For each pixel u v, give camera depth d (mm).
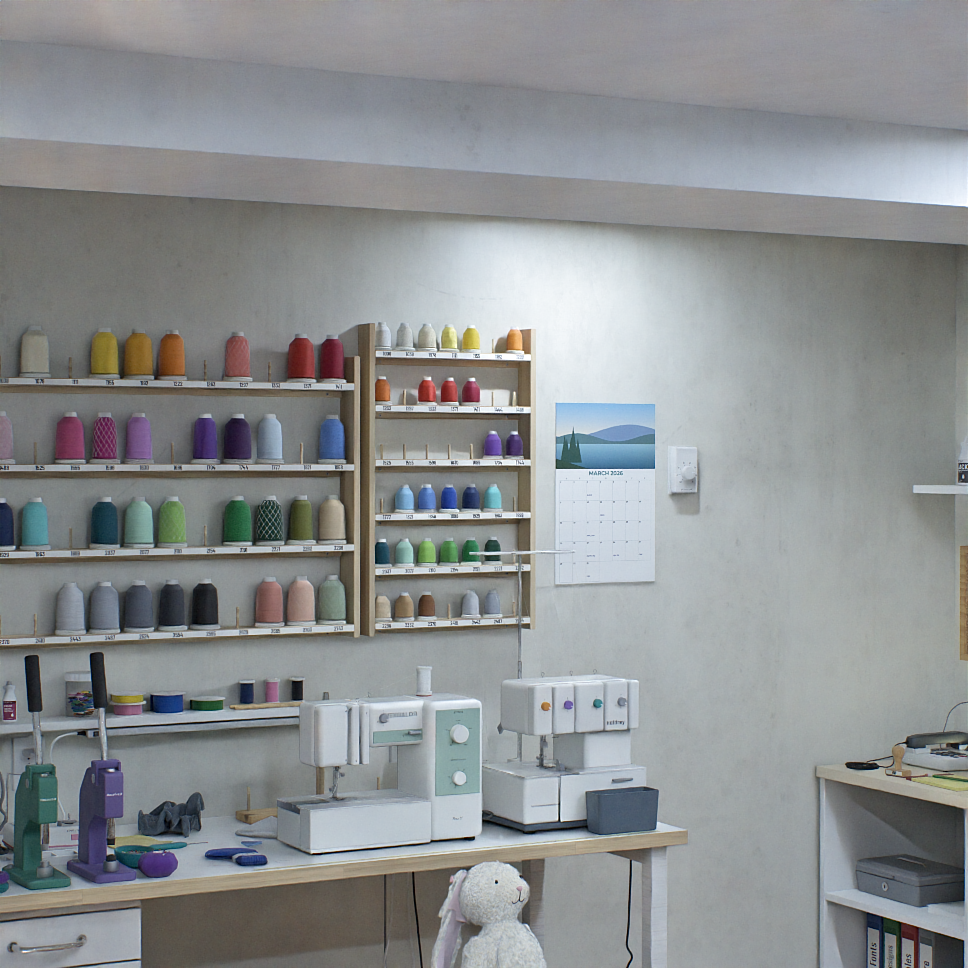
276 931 4833
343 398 4872
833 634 5561
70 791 4603
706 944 5385
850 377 5577
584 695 4592
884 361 5629
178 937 4723
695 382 5349
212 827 4590
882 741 5641
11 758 4541
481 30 2886
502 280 5087
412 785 4455
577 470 5186
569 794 4542
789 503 5490
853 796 5550
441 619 4973
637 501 5268
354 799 4386
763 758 5461
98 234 4618
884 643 5640
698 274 5350
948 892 5363
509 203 3733
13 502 4537
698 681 5364
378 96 3225
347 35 2922
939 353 5716
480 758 4441
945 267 5722
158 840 4435
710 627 5379
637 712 4656
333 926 4899
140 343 4592
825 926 5513
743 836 5435
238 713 4676
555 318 5157
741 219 3981
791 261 5484
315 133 3177
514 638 5114
